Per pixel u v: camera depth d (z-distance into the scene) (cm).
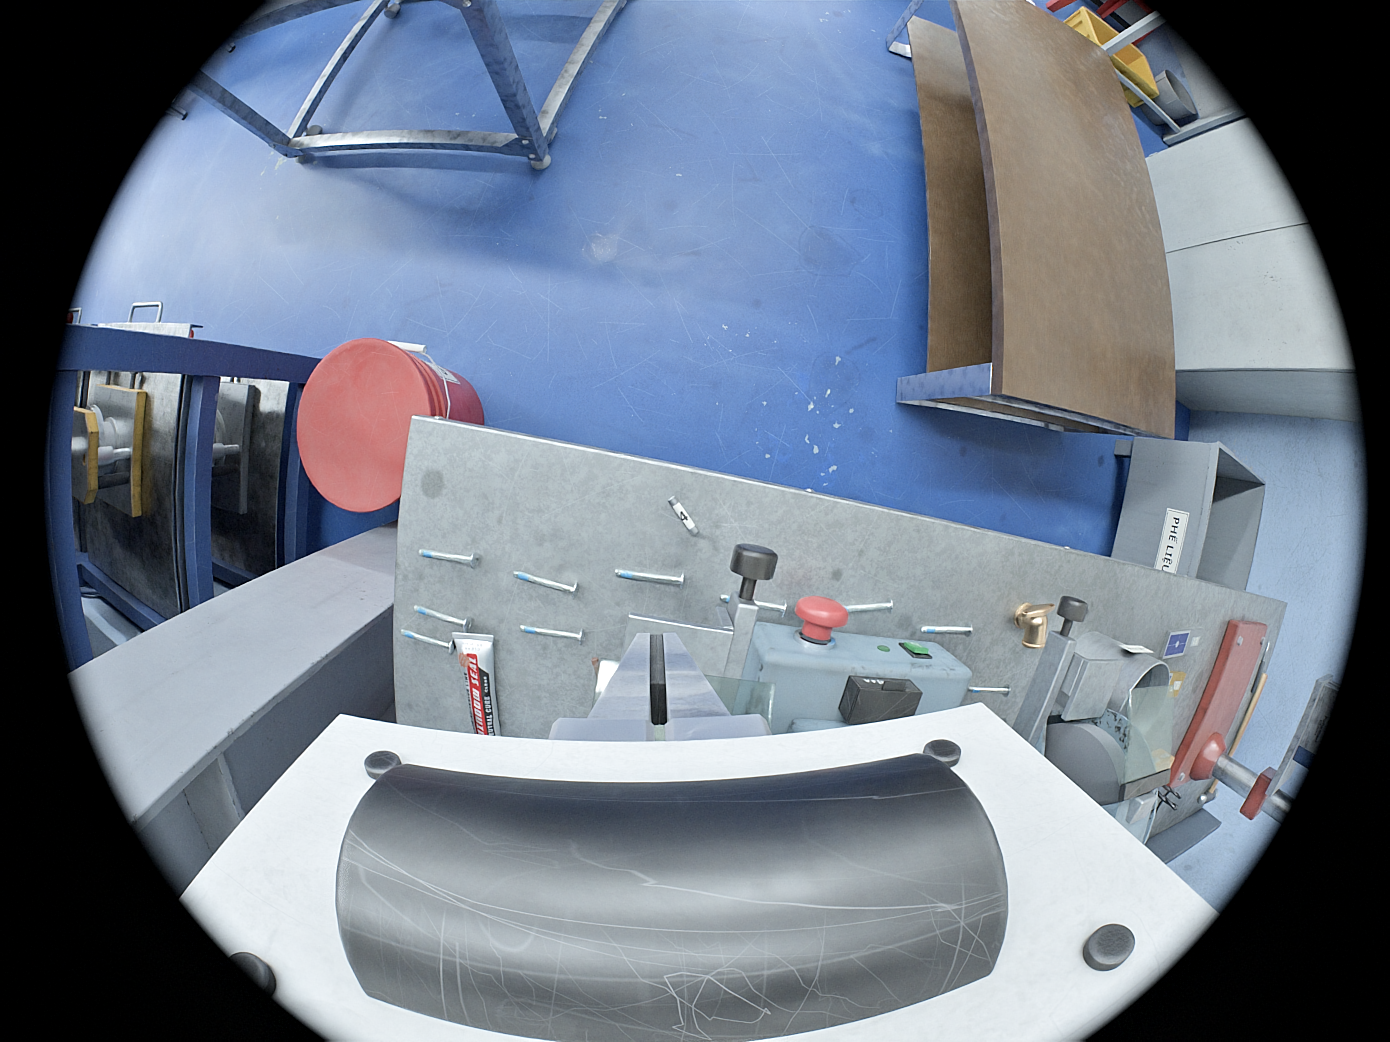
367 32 88.0
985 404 106.9
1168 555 101.3
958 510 126.8
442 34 93.3
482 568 37.7
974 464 125.7
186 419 55.1
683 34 102.1
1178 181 93.2
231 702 26.5
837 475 122.2
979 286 103.1
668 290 112.8
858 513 40.1
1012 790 5.4
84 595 46.2
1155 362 80.9
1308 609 66.4
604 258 110.3
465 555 37.0
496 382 111.6
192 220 89.1
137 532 52.9
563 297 110.6
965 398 106.2
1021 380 77.6
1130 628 45.9
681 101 105.8
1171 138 112.3
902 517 40.5
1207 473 89.5
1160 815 56.0
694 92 105.6
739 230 112.3
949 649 42.7
